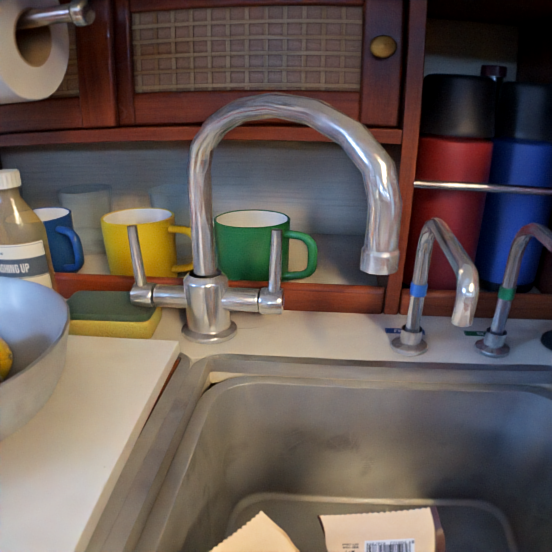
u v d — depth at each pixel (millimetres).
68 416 305
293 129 408
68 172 734
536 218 484
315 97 405
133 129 419
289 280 567
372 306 481
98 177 734
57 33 294
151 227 506
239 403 399
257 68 402
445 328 455
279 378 399
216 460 379
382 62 385
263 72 405
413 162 411
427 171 456
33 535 209
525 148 453
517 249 365
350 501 444
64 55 309
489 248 518
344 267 609
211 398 372
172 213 541
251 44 394
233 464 419
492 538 390
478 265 538
